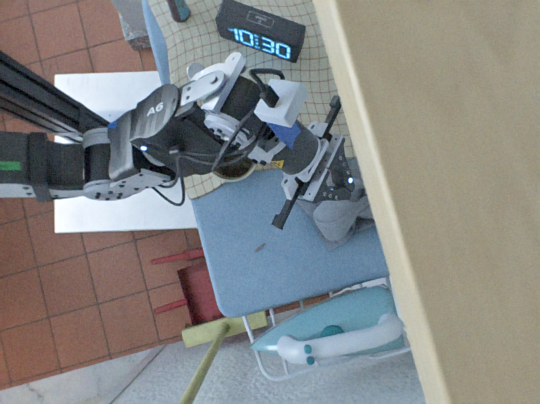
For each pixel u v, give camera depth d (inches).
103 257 62.85
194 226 44.54
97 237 63.05
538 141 4.16
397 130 4.17
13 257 62.89
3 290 62.58
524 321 4.05
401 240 4.12
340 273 28.30
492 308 4.06
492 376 4.02
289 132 16.52
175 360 50.89
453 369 4.02
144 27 60.10
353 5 4.25
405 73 4.21
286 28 26.49
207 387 37.70
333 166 19.16
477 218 4.11
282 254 28.39
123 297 62.54
